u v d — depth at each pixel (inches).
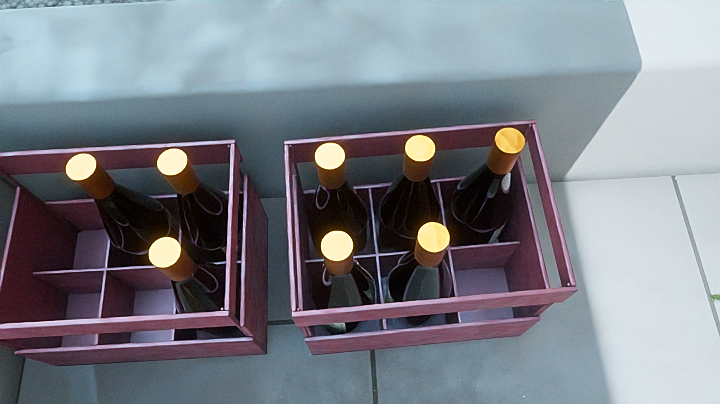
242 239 28.18
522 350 32.41
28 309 29.55
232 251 24.80
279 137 29.61
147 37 26.76
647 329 32.78
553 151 32.68
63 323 23.47
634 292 33.64
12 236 28.52
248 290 27.95
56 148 29.41
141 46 26.56
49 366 32.43
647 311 33.19
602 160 34.07
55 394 31.82
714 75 26.64
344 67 25.93
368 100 26.97
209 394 31.70
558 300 25.04
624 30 26.54
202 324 24.66
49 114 26.59
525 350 32.41
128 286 32.86
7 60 26.35
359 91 26.26
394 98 26.93
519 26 26.71
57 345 32.18
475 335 31.19
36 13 27.43
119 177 32.70
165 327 24.80
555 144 31.93
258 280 30.95
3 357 30.83
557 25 26.71
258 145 30.25
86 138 28.68
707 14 26.84
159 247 22.52
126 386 31.94
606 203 35.91
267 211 36.02
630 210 35.70
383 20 26.97
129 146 26.72
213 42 26.60
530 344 32.54
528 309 29.98
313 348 30.40
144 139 29.07
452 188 32.88
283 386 31.82
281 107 27.11
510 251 31.50
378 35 26.62
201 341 28.57
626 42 26.26
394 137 26.97
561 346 32.47
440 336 30.52
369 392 31.63
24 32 26.98
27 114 26.50
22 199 29.56
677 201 35.89
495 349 32.45
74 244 34.78
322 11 27.23
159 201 32.11
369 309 23.54
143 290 33.86
